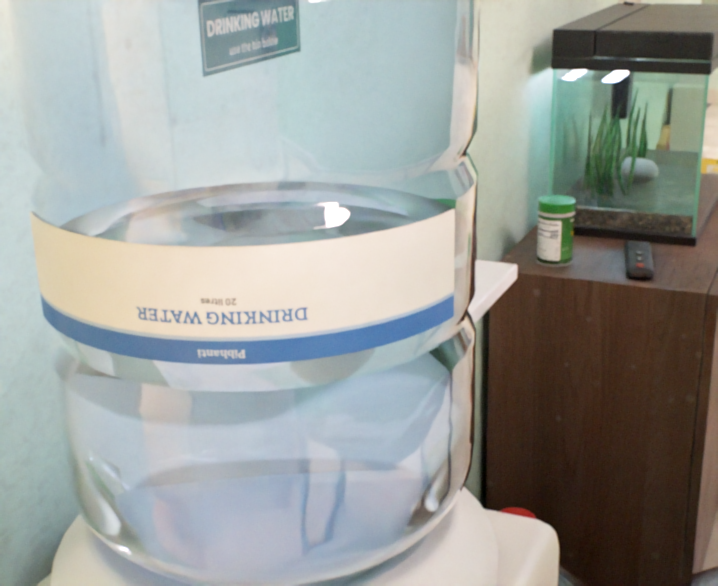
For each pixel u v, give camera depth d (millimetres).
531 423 1938
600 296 1809
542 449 1946
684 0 3710
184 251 537
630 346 1816
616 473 1902
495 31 1799
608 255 1933
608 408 1868
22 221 800
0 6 754
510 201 2006
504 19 1837
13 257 796
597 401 1872
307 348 558
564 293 1833
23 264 807
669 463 1856
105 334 573
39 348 835
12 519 830
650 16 2126
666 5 2350
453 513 720
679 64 1879
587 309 1826
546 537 806
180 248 537
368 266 557
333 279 550
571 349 1861
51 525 874
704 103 1886
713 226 2093
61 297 591
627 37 1899
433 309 596
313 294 549
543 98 2136
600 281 1801
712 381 1804
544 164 2206
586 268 1867
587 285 1812
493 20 1782
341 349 564
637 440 1866
